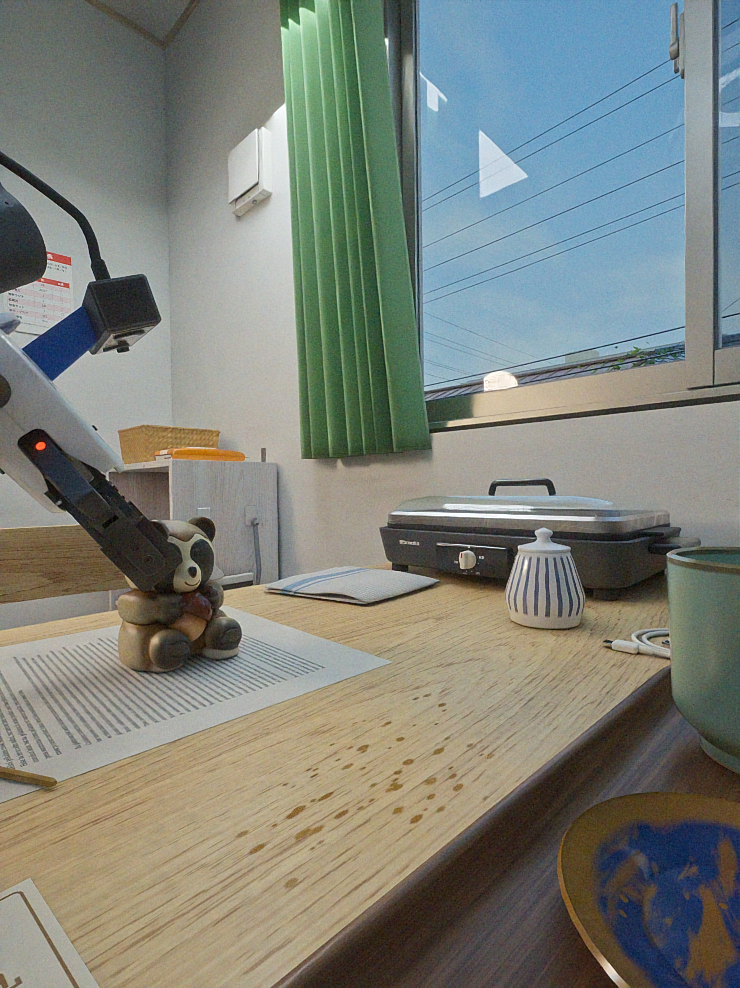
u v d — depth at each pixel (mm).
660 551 520
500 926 128
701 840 145
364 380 1016
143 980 121
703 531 688
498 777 203
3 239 291
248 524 1277
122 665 338
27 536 753
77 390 1574
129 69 1686
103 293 262
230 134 1488
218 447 1577
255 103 1397
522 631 406
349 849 163
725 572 185
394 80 1132
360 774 206
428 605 500
